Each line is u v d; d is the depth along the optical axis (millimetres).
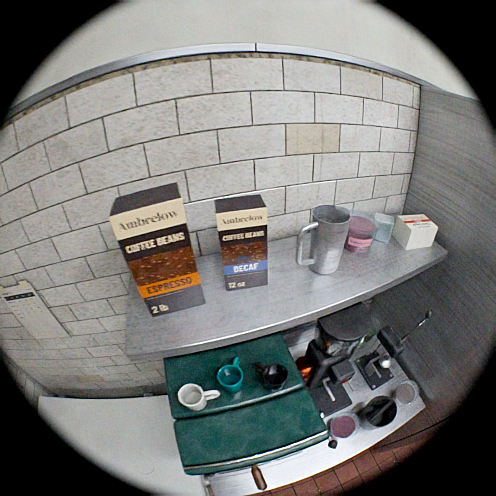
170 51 343
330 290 500
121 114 387
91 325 655
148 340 414
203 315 467
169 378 540
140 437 669
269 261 594
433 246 590
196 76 390
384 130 568
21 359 652
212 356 600
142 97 382
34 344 628
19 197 379
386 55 432
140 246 371
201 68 383
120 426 696
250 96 446
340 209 516
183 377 544
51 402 696
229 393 507
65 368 752
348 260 576
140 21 282
